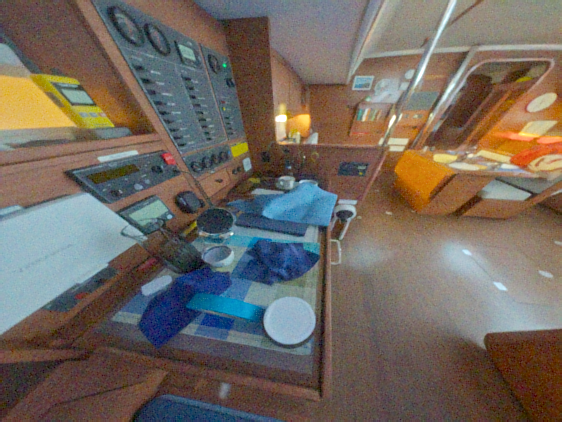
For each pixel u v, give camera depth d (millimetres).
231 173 808
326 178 1013
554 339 602
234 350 279
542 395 607
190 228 553
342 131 2846
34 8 272
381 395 683
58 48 310
